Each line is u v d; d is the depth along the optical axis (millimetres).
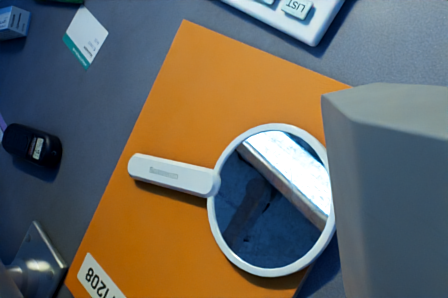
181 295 377
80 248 474
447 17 288
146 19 483
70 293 481
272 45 371
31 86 616
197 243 376
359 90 85
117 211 448
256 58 372
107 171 479
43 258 509
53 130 561
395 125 59
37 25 637
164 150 421
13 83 652
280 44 366
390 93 77
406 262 69
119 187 452
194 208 385
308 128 330
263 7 370
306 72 339
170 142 418
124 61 494
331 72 333
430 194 58
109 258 443
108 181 474
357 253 88
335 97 84
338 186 93
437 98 67
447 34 286
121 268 429
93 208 482
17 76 648
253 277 337
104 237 453
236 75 382
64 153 536
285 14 355
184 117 412
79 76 545
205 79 404
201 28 419
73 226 499
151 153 431
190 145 401
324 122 94
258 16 373
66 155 533
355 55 323
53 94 576
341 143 80
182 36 433
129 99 477
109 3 533
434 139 53
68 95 553
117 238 440
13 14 635
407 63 299
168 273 390
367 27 321
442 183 55
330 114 85
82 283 462
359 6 328
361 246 82
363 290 90
